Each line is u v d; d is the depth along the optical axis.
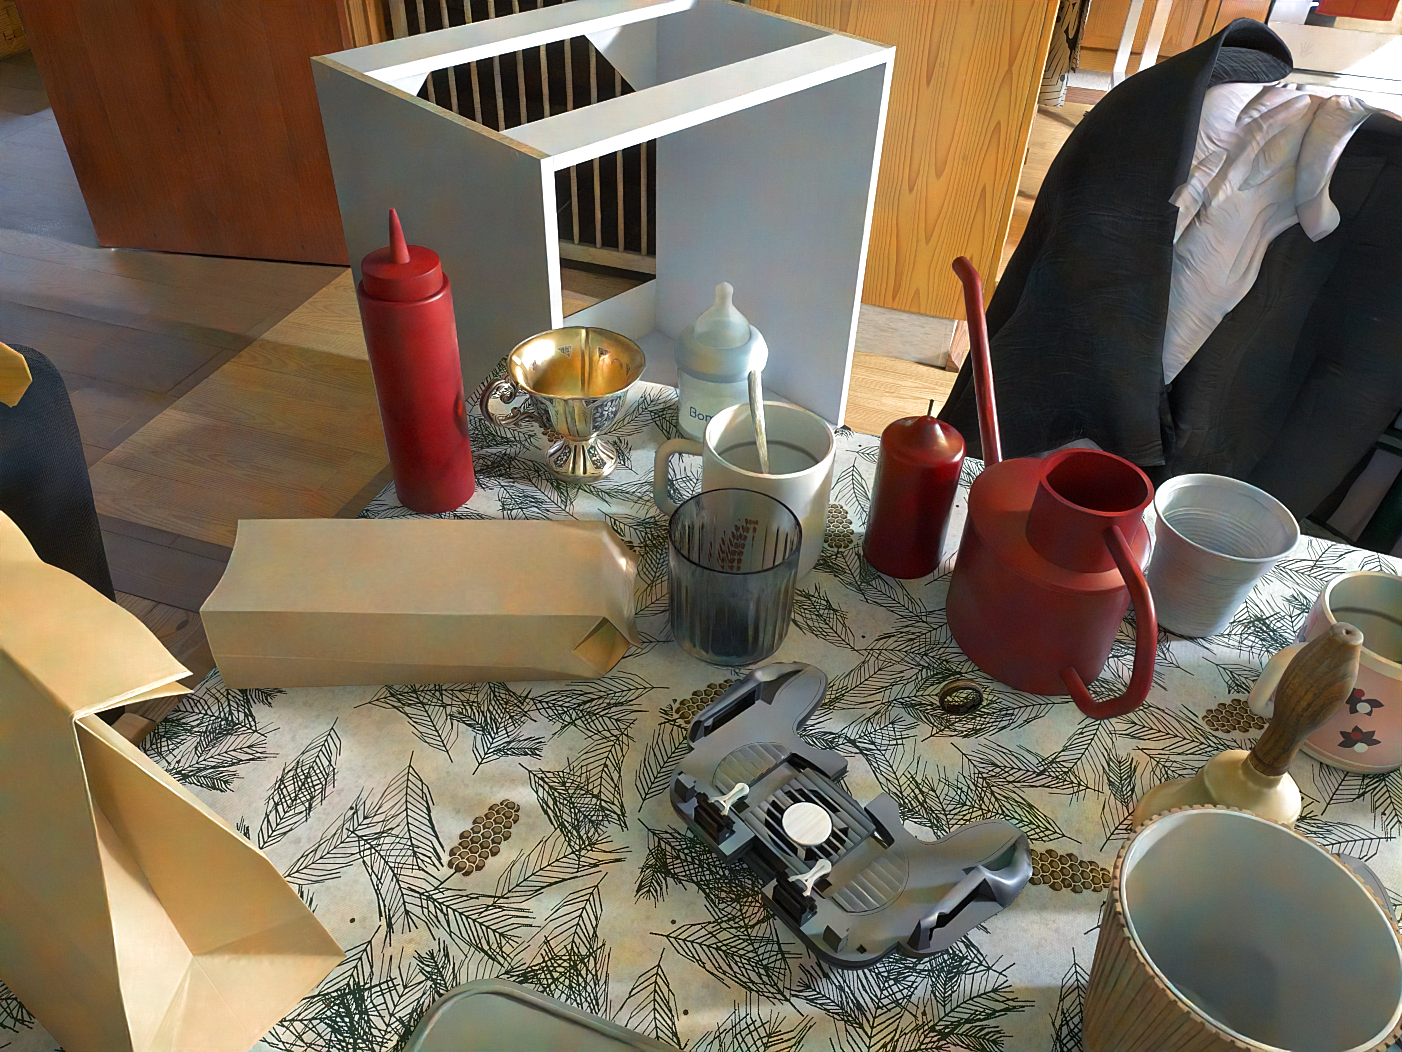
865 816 0.521
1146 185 1.040
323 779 0.560
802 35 1.480
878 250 2.232
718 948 0.494
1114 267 1.064
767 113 1.585
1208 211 1.035
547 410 0.716
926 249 2.198
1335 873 0.412
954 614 0.647
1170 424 1.093
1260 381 1.161
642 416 0.824
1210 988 0.474
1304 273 1.111
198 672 0.616
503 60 3.141
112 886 0.376
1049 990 0.483
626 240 2.798
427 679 0.605
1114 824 0.554
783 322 1.758
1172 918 0.463
